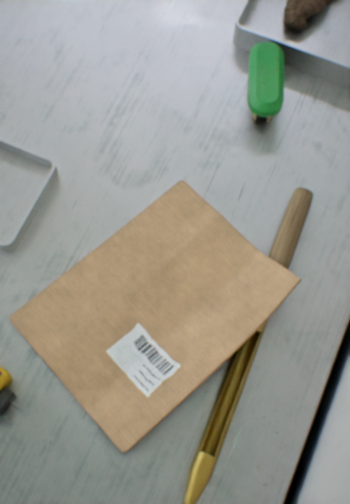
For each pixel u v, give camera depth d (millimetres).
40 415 788
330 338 830
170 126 931
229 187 900
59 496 757
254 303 815
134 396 785
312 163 916
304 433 788
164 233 869
